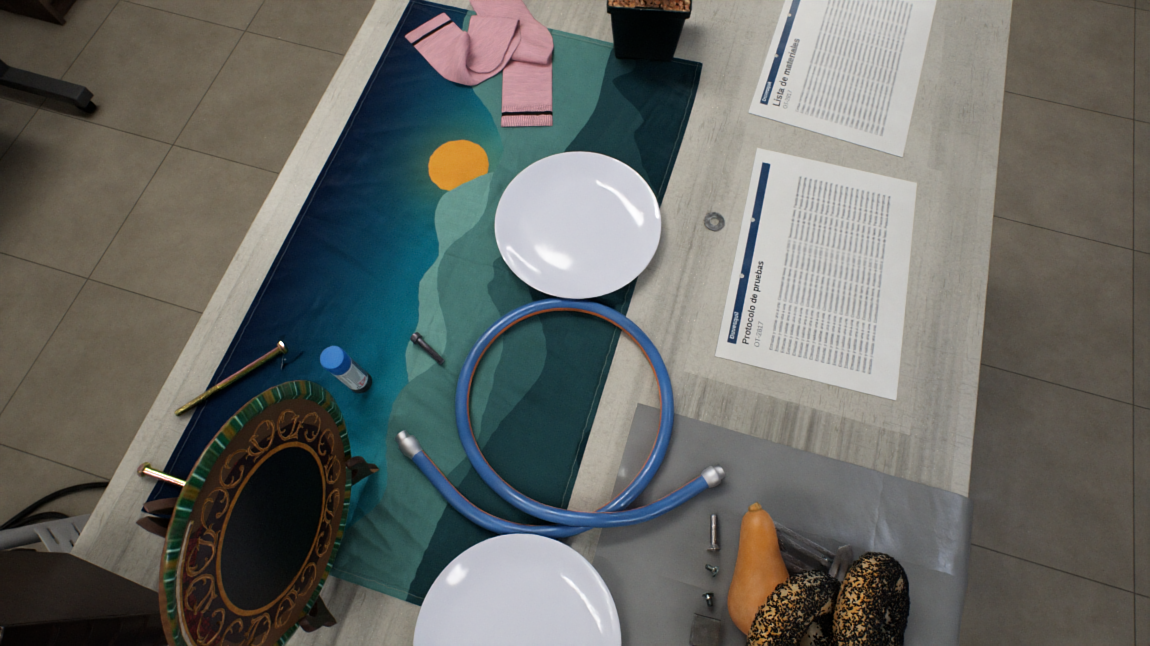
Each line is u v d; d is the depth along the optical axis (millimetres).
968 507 720
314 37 2122
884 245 836
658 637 672
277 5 2173
